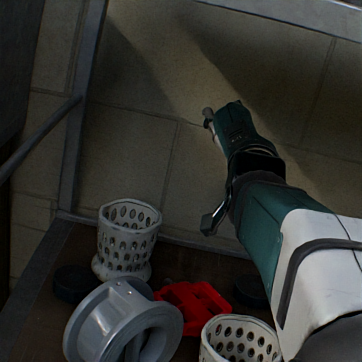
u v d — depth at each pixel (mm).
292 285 326
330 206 1075
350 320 268
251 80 947
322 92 967
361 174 1048
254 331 675
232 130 696
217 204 1054
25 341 638
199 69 929
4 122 815
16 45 767
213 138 748
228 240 1092
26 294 718
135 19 876
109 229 765
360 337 251
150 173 1012
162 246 947
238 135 687
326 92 968
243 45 916
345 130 1004
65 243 862
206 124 767
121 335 552
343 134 1008
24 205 1018
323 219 364
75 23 865
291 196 484
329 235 343
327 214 375
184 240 967
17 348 621
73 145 880
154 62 915
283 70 943
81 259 838
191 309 776
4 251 1012
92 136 967
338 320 278
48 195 1013
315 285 301
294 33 914
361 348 245
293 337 310
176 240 963
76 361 593
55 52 885
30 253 1070
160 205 1045
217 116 724
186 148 995
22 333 648
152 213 845
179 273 891
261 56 928
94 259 823
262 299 857
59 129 954
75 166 899
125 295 580
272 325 840
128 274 808
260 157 638
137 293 591
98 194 1022
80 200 1025
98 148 979
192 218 1063
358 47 933
